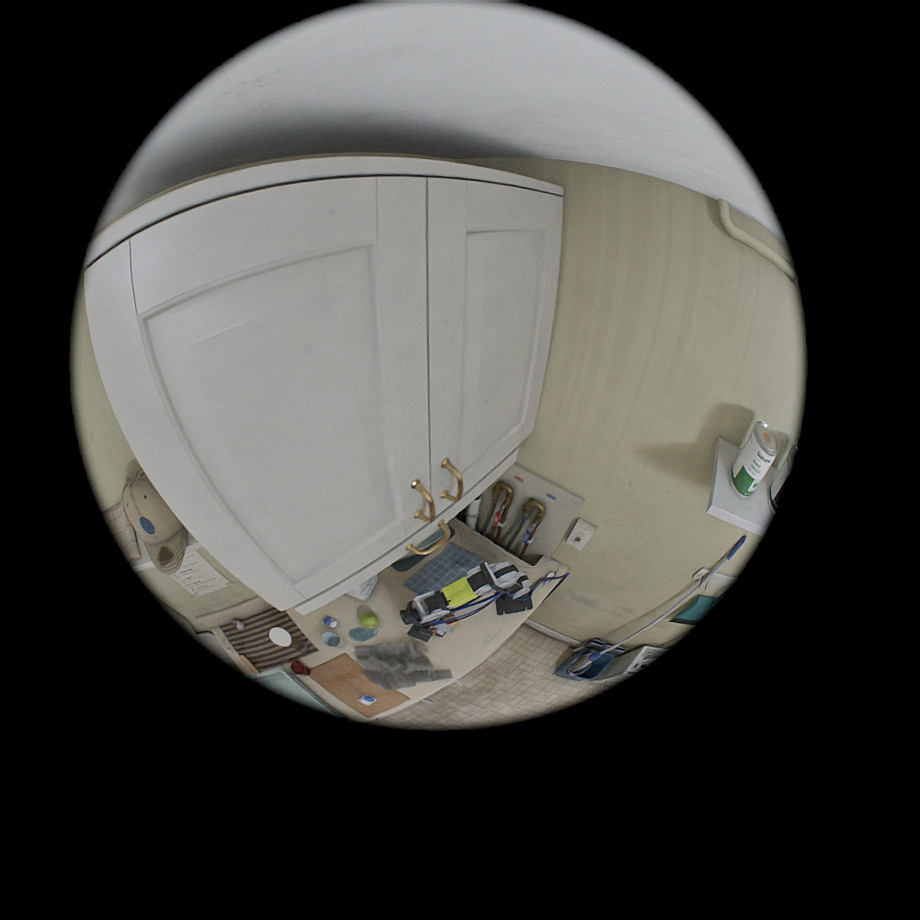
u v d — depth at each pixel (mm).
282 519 340
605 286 603
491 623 773
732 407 426
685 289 463
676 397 546
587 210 562
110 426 295
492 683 926
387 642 696
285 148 369
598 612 897
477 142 478
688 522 551
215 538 260
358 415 386
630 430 659
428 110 277
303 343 300
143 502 263
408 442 475
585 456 781
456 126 359
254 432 284
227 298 229
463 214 394
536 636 1244
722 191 239
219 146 224
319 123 277
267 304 259
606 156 391
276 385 290
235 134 208
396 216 323
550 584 896
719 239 355
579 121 243
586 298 647
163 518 291
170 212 147
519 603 833
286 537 352
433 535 1079
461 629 758
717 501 318
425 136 434
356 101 220
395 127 358
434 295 410
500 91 197
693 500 537
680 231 424
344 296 318
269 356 275
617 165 438
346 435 382
